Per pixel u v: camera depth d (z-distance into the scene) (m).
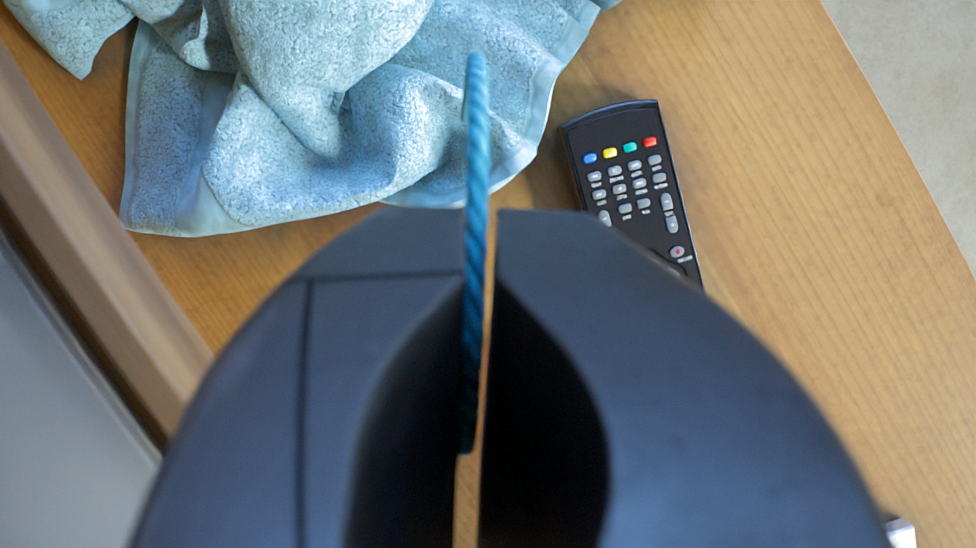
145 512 0.059
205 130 0.365
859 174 0.402
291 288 0.088
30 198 0.159
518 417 0.098
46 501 0.174
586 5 0.363
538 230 0.108
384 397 0.077
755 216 0.401
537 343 0.087
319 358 0.076
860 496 0.064
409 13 0.332
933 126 1.193
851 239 0.405
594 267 0.098
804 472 0.066
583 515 0.079
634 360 0.078
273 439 0.066
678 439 0.069
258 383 0.072
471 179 0.123
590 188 0.374
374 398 0.073
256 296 0.393
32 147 0.166
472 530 0.412
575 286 0.093
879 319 0.411
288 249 0.391
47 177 0.165
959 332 0.414
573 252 0.102
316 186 0.355
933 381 0.417
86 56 0.357
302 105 0.348
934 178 1.203
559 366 0.082
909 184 0.404
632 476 0.065
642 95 0.391
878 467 0.421
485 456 0.115
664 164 0.375
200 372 0.180
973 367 0.417
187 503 0.060
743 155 0.397
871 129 0.399
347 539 0.062
